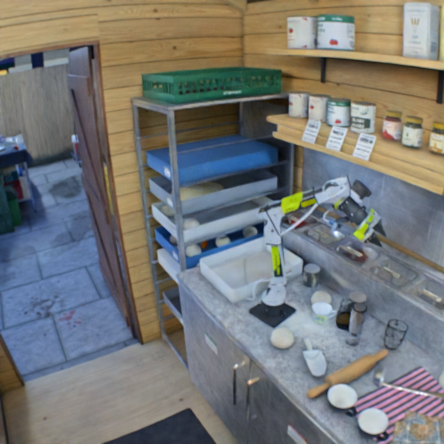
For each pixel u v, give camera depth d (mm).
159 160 1838
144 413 2008
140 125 2003
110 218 2182
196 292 1645
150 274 2387
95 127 1942
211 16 1977
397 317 1327
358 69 1506
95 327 2715
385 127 1297
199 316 1660
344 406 984
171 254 2033
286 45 1844
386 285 1362
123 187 2080
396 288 1316
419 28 1036
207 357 1720
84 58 1877
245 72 1689
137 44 1823
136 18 1763
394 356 1222
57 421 1898
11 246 3890
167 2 1813
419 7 1010
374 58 1144
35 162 6759
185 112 2121
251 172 2230
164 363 2391
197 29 1965
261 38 1996
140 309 2440
